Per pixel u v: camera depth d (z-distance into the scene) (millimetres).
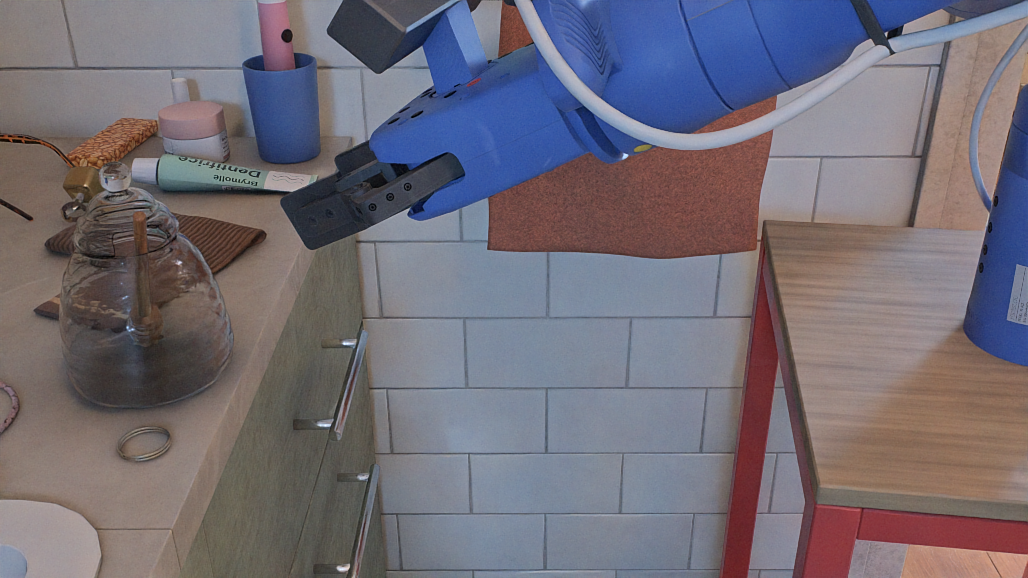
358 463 1117
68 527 505
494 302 1176
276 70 948
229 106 1063
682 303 1177
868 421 672
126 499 530
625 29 413
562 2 388
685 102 418
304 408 842
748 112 976
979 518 611
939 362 738
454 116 437
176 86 998
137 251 575
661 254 1042
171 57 1038
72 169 860
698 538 1351
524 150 435
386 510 1328
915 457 637
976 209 1106
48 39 1029
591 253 1146
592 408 1249
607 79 395
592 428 1264
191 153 955
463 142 440
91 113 1067
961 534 617
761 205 1116
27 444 574
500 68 452
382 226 1130
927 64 1040
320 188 496
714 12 397
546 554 1366
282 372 765
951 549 1703
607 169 993
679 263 1151
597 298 1174
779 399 1242
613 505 1324
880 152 1086
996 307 733
